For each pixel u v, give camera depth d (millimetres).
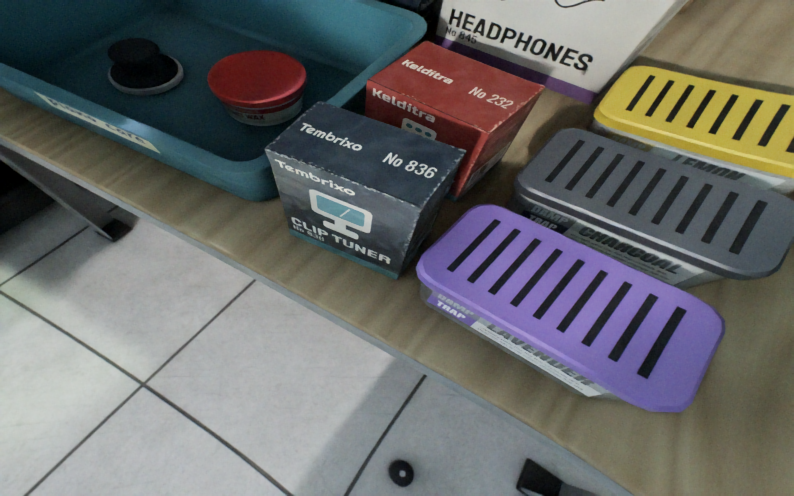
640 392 269
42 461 678
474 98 349
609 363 277
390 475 641
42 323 779
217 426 691
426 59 375
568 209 345
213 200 431
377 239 327
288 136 288
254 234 410
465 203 430
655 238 325
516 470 666
